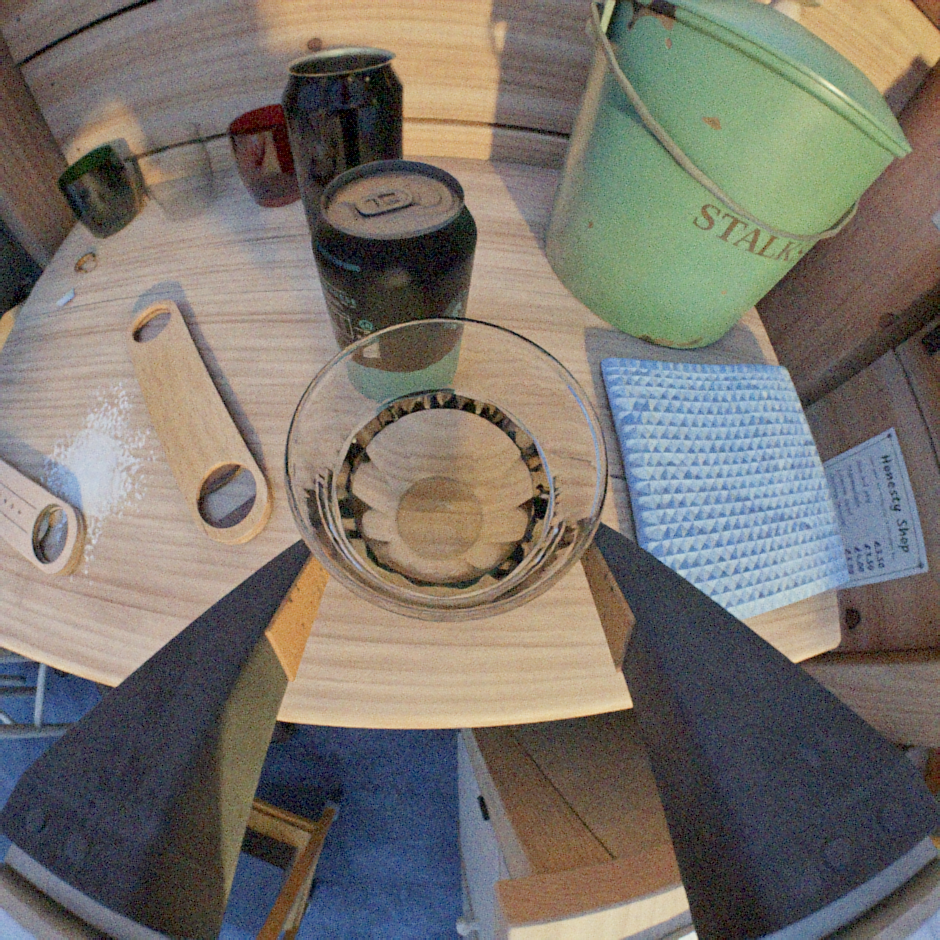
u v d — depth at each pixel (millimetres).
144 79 162
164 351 187
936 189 147
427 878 761
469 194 268
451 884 759
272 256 228
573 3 158
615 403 203
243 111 220
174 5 116
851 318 280
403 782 862
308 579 97
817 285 317
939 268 171
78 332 195
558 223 218
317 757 858
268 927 305
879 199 211
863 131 74
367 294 118
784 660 55
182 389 181
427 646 163
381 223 108
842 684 270
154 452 176
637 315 216
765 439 204
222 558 164
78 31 100
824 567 179
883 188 202
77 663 133
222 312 209
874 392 298
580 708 160
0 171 129
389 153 176
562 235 218
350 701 151
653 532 177
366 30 177
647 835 218
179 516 168
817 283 317
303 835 615
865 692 240
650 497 183
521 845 228
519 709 157
